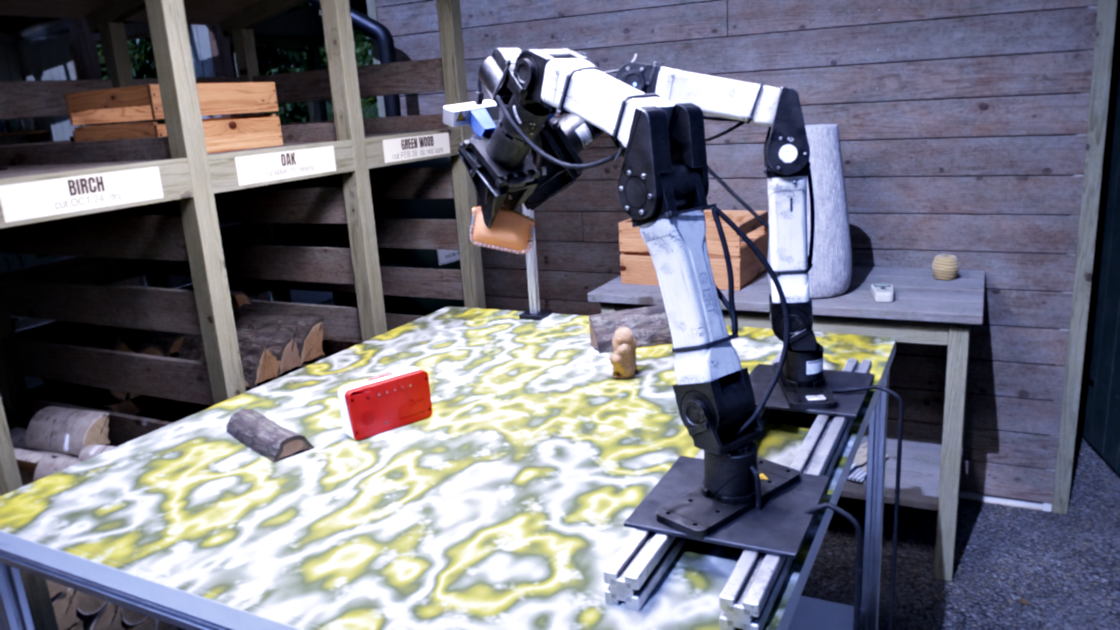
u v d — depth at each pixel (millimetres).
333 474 1246
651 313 1811
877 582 1837
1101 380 3027
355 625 876
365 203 2101
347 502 1154
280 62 15233
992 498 2784
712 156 2908
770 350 1699
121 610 1648
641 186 946
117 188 1496
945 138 2568
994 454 2734
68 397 2147
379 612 896
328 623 882
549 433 1350
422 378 1429
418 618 881
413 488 1185
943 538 2343
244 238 2849
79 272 2328
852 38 2611
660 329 1784
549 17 3048
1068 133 2415
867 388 1298
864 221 2734
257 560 1016
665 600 886
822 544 2606
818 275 2341
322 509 1138
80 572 1058
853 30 2604
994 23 2428
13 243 1990
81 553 1056
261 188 2241
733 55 2788
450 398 1539
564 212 3222
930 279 2524
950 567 2355
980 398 2710
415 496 1160
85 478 1284
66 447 1878
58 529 1124
